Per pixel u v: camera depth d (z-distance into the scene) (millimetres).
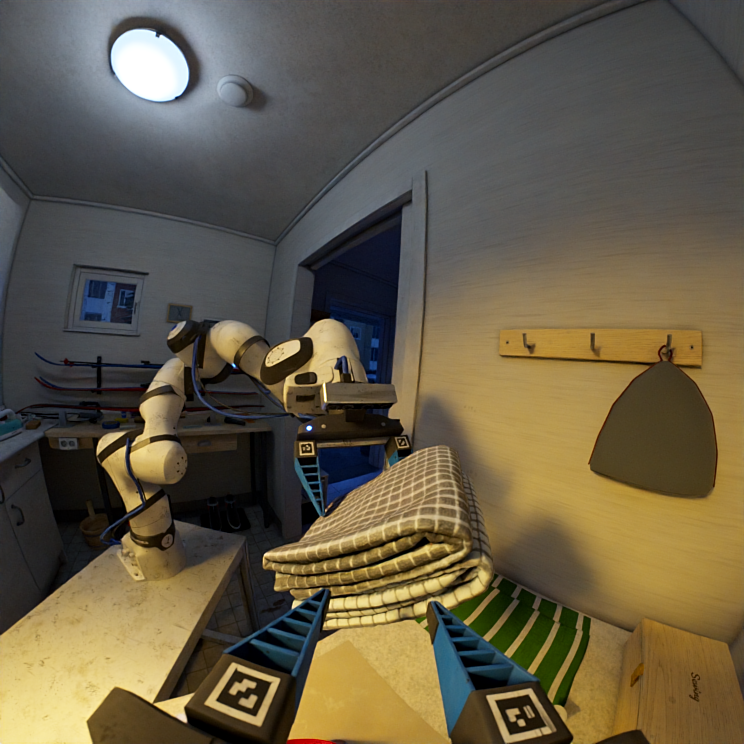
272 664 51
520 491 452
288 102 649
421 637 297
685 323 220
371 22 336
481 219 539
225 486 1861
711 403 184
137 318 1396
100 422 1066
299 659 51
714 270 168
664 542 208
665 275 240
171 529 454
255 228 1715
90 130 481
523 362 471
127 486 392
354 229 1036
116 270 1239
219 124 706
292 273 1584
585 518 335
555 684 159
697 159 138
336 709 169
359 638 296
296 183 1199
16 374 780
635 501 268
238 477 1939
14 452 471
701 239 176
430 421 665
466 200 569
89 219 992
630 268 290
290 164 1034
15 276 703
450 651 60
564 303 399
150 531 401
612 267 316
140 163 805
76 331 1060
